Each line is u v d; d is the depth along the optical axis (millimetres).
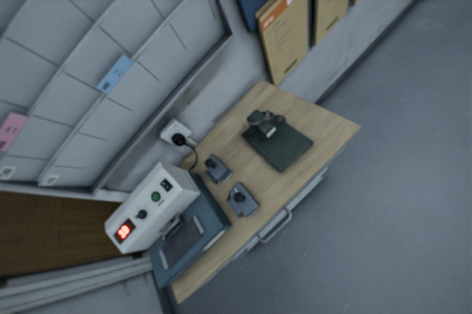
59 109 303
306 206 1037
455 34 958
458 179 738
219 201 516
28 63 240
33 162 331
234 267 1103
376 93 1081
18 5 201
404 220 789
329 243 907
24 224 824
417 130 896
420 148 860
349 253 848
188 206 482
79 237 1000
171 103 435
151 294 1176
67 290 795
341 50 940
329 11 601
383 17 999
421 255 712
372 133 1007
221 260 442
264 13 445
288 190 428
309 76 908
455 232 681
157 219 423
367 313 726
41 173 360
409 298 678
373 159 954
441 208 735
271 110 553
